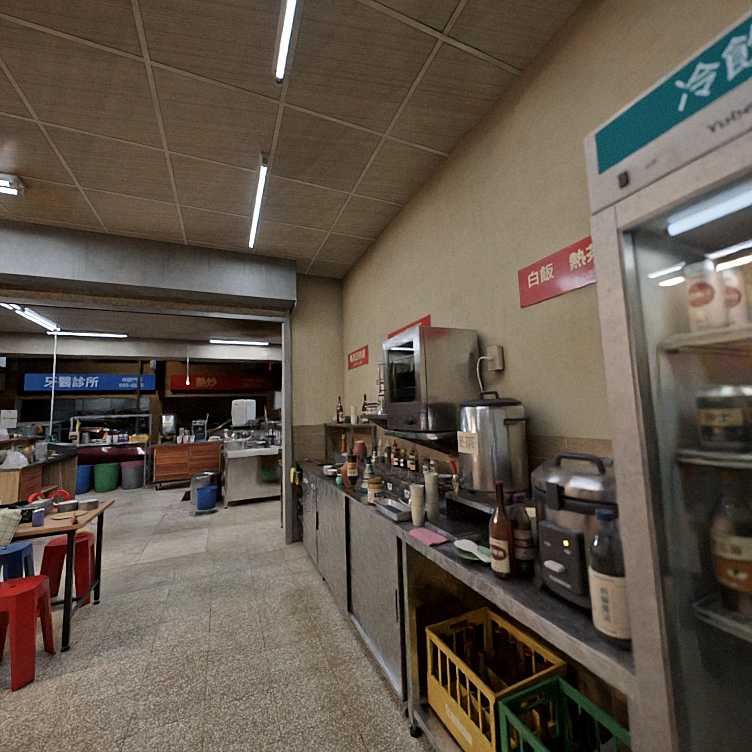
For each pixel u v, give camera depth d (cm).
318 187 256.6
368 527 196.9
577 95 145.3
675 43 113.7
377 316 331.9
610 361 67.1
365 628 199.3
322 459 392.3
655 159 60.7
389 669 170.6
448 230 228.0
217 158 224.3
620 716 127.0
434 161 233.7
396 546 160.4
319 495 289.2
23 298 307.0
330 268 402.0
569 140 148.4
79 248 300.7
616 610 75.2
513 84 177.8
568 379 147.6
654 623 59.8
